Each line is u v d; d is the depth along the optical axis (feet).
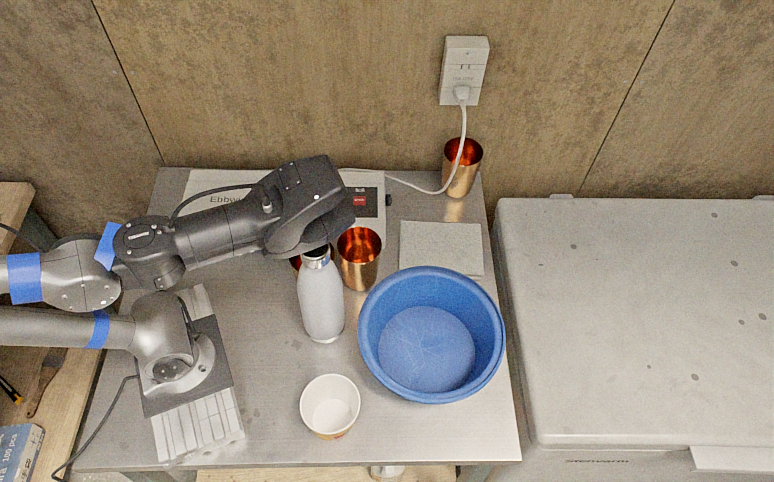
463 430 2.963
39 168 3.919
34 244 2.423
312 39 3.099
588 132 3.725
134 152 3.803
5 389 5.135
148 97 3.418
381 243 3.148
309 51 3.162
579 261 3.585
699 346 3.288
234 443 2.887
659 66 3.300
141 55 3.172
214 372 2.932
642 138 3.783
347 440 2.913
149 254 2.063
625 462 3.379
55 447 4.896
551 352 3.229
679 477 3.716
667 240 3.703
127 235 2.098
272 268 3.470
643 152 3.895
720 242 3.710
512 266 3.553
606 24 3.062
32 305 5.509
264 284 3.406
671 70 3.326
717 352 3.272
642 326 3.345
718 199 3.923
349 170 3.931
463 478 3.771
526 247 3.630
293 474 4.705
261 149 3.795
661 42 3.165
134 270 2.103
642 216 3.807
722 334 3.337
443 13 2.983
